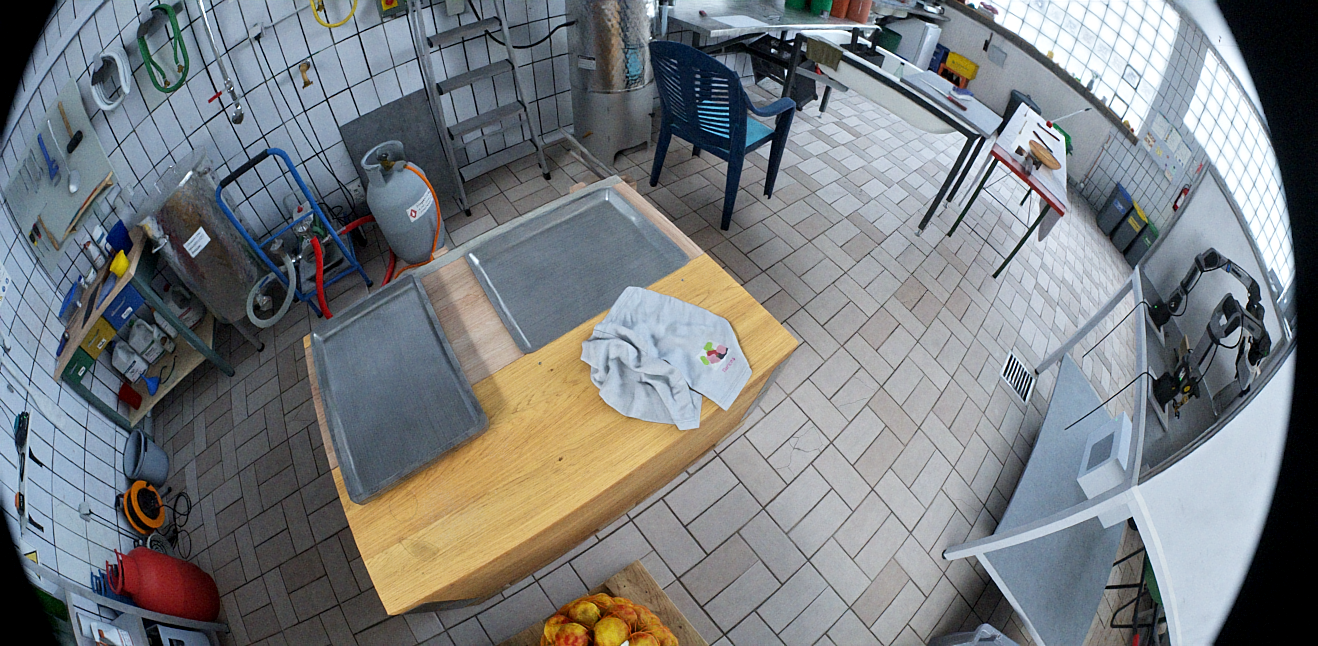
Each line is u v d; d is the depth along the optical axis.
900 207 2.233
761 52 2.580
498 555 0.684
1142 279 0.771
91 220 0.607
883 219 2.146
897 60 1.990
